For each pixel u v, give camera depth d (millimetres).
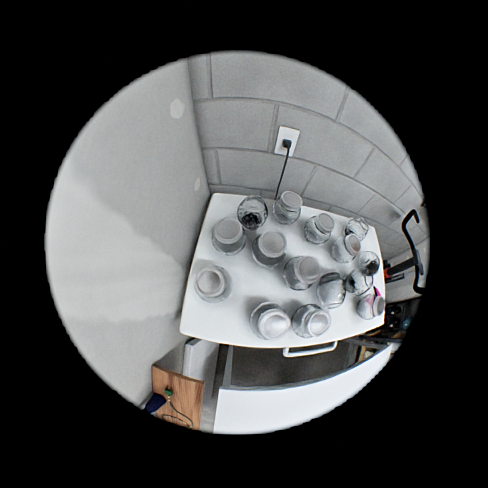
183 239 454
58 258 53
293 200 386
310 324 246
